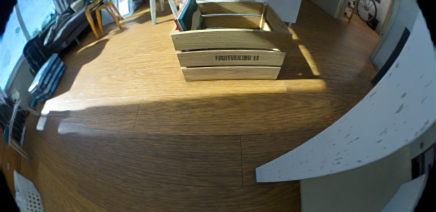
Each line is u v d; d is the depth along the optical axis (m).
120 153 0.497
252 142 0.509
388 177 0.146
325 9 1.304
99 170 0.448
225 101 0.609
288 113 0.562
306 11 1.225
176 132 0.545
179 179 0.448
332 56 0.771
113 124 0.572
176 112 0.592
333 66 0.714
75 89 0.741
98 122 0.580
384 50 0.567
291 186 0.407
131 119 0.583
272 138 0.511
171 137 0.534
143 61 0.795
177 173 0.460
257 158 0.476
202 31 0.443
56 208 0.248
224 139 0.522
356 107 0.075
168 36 0.926
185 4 0.493
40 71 0.636
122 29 1.148
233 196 0.411
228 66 0.594
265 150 0.489
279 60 0.545
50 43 0.830
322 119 0.533
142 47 0.885
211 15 0.710
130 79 0.720
